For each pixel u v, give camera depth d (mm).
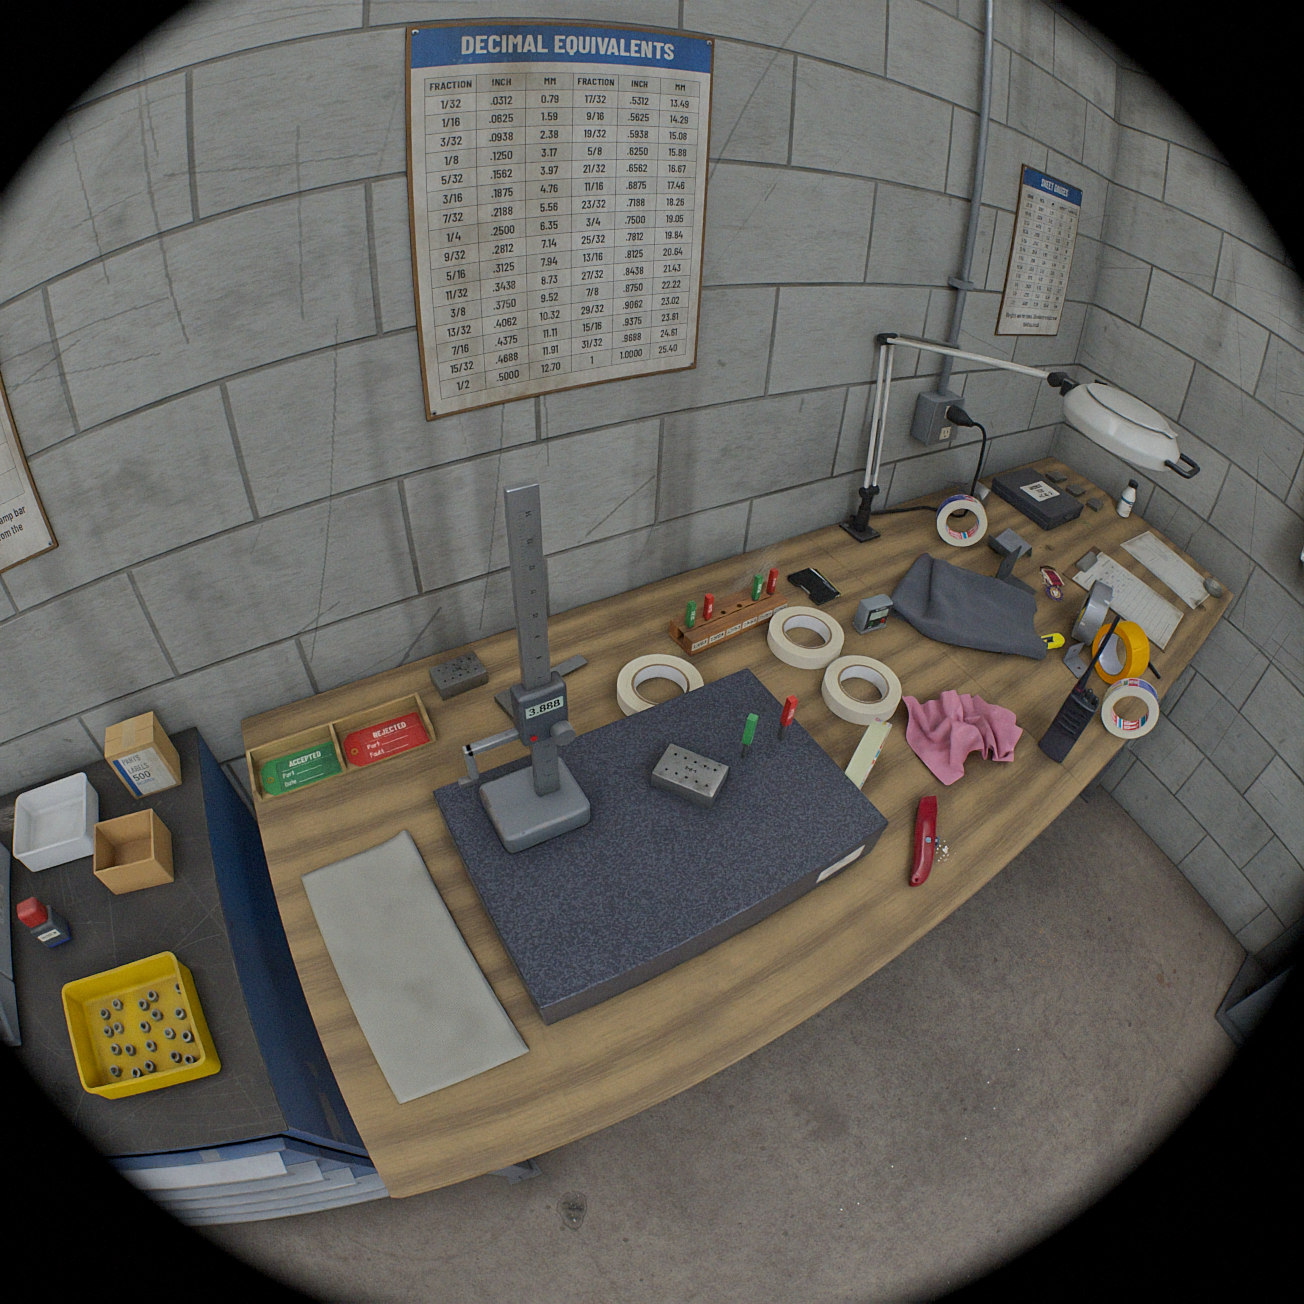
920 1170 1054
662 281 877
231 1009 588
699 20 628
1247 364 1061
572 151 696
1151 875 1609
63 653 718
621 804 784
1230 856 1389
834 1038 1371
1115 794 1854
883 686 1030
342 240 644
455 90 578
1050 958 1462
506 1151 525
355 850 802
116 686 799
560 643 1109
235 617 859
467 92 587
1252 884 1293
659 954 641
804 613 1142
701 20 629
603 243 800
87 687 768
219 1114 479
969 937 1553
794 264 963
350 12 453
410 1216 974
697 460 1122
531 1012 658
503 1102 570
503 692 1009
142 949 617
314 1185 613
